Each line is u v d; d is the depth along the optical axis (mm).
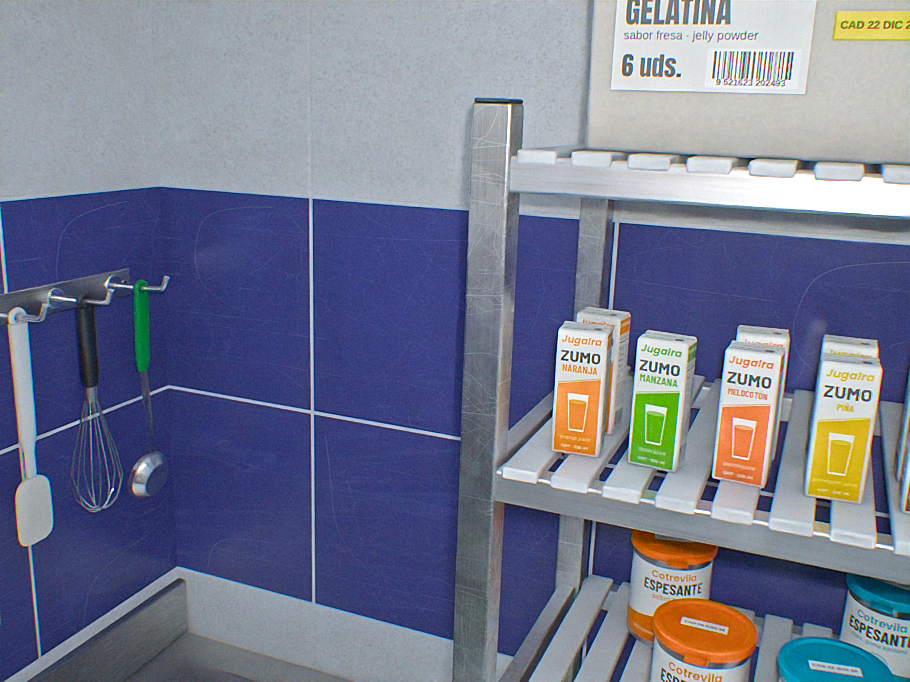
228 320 1420
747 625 897
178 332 1464
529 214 1191
